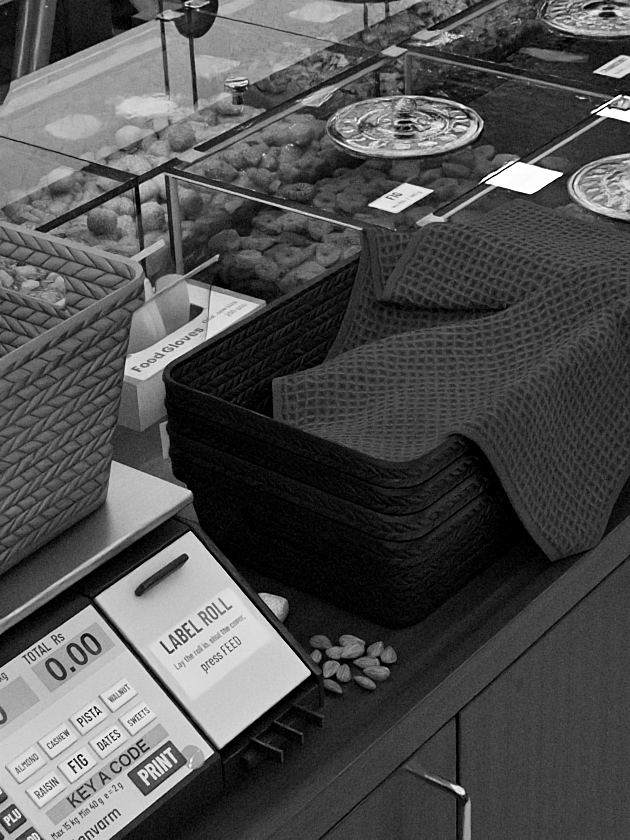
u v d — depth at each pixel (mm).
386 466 1553
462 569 1682
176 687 1473
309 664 1539
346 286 1854
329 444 1581
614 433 1752
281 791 1494
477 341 1806
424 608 1655
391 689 1592
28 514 1456
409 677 1604
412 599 1637
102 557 1486
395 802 1589
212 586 1534
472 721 1656
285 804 1482
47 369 1404
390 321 1889
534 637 1704
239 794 1493
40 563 1476
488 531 1691
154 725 1447
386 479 1560
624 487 1828
